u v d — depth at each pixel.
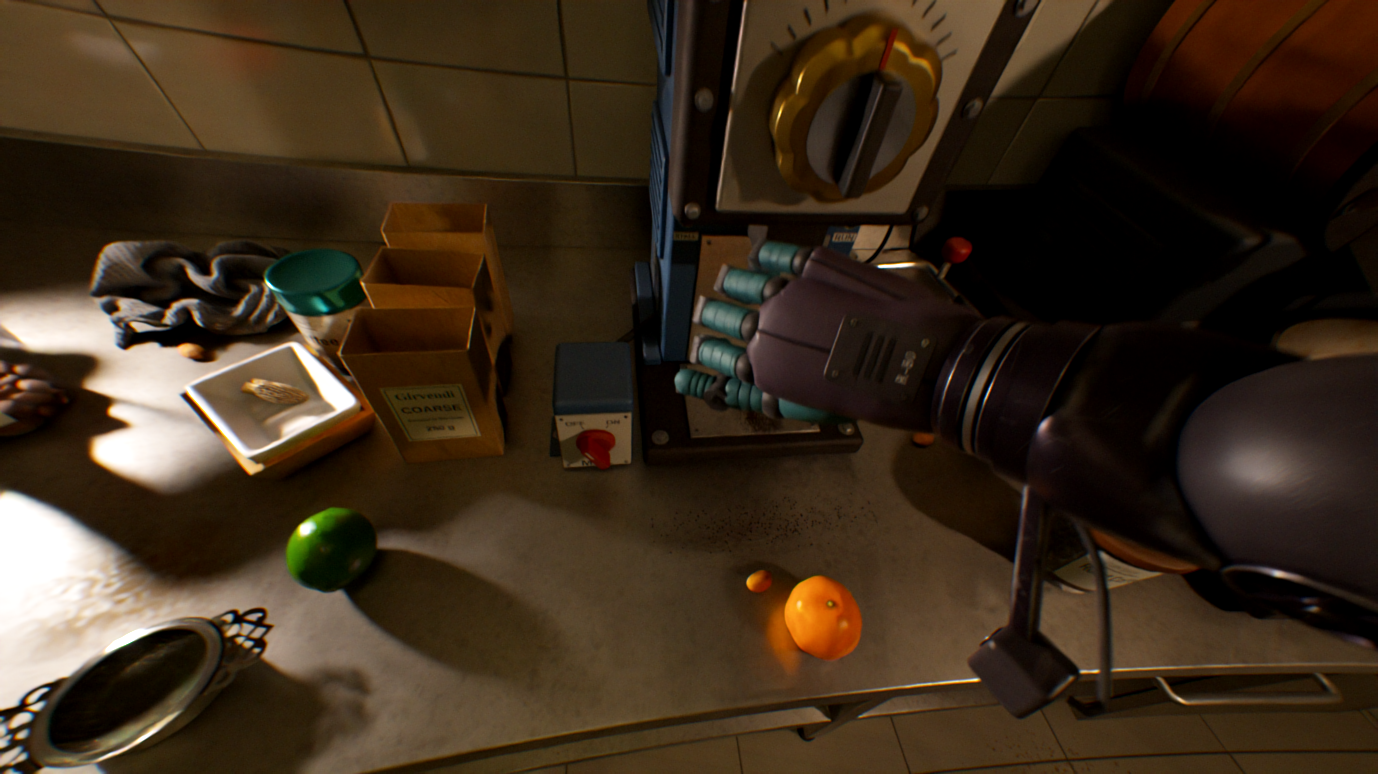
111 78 0.580
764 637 0.429
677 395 0.546
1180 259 0.572
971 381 0.200
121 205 0.652
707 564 0.464
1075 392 0.179
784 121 0.286
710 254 0.469
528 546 0.459
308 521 0.406
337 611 0.414
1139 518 0.167
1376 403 0.139
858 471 0.546
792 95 0.279
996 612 0.464
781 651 0.423
